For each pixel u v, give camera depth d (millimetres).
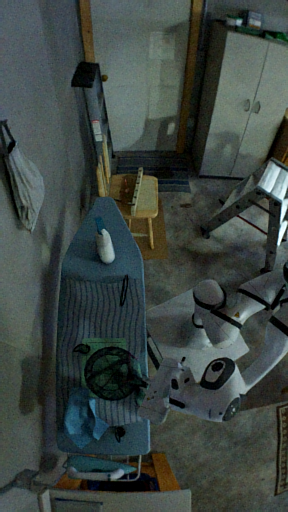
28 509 574
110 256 1173
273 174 1685
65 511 703
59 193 1438
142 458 1553
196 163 2624
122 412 939
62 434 891
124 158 2754
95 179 2635
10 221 820
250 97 1704
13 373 766
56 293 1361
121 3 1281
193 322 1038
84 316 1112
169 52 1732
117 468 798
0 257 749
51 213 1295
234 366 644
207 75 1831
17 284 873
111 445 877
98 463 811
